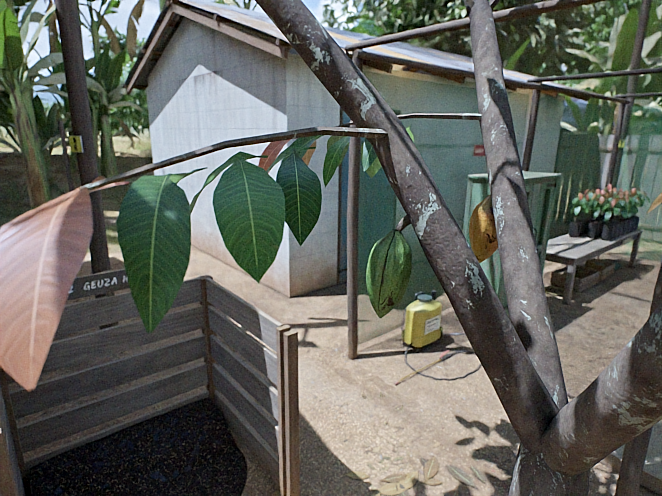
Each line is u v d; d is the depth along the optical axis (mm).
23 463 2094
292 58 4102
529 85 4210
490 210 1025
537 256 909
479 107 1023
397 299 806
